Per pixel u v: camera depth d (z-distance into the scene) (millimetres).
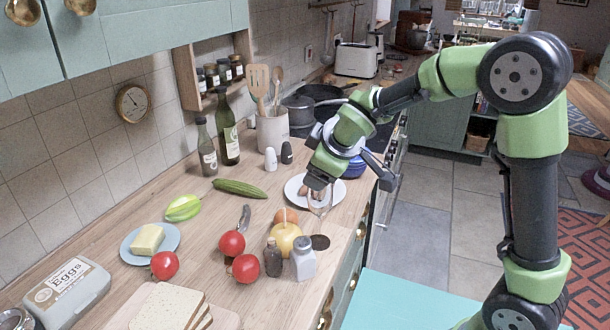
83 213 725
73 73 366
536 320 288
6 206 556
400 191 2500
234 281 675
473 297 1656
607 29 5842
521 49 231
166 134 937
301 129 1353
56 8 328
